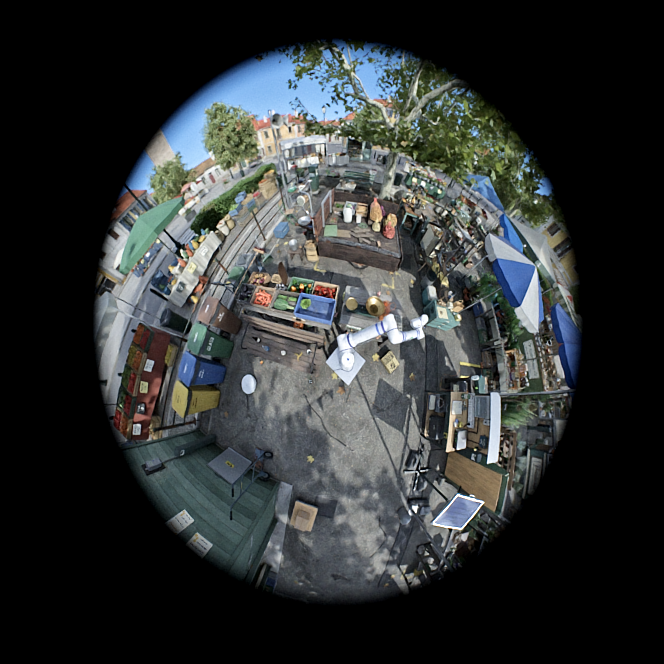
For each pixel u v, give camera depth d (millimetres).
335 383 2279
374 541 1069
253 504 932
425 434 1815
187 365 1353
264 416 1993
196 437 1424
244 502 895
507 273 935
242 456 1641
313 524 1247
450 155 1428
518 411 1166
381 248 2388
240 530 525
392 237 2506
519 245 1210
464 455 1186
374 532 1165
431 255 3193
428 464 1665
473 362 2394
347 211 2438
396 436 1930
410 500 1366
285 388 2208
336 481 1631
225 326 2101
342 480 1640
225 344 2148
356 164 7760
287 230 3683
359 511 1382
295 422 2003
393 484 1576
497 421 836
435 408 1975
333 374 2331
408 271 3277
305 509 1289
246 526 605
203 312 1695
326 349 2493
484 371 2234
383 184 4416
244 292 1733
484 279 2255
